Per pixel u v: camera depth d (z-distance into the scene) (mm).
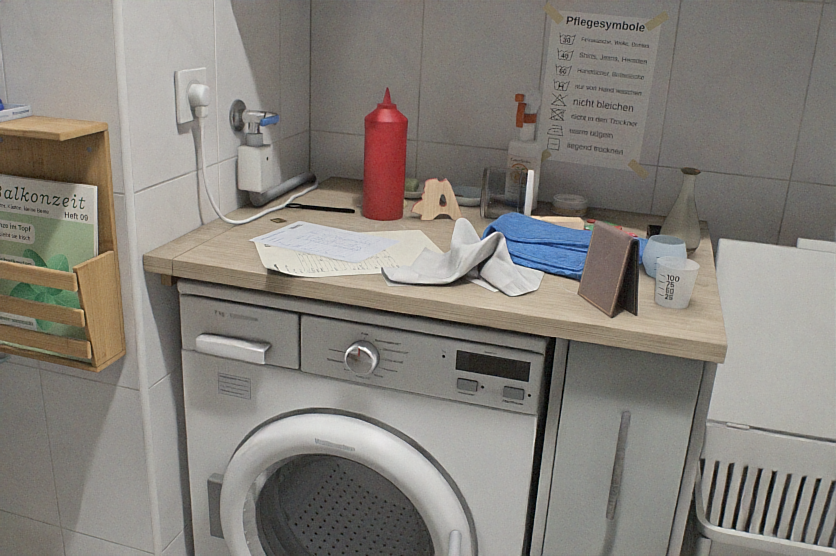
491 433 1209
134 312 1263
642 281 1238
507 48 1615
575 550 1211
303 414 1291
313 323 1235
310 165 1823
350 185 1736
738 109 1524
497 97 1652
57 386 1364
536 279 1219
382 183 1459
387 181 1459
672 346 1044
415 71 1685
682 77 1535
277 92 1617
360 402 1260
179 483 1458
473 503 1258
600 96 1590
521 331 1100
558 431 1158
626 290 1107
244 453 1308
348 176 1804
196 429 1376
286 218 1472
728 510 1523
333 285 1163
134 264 1237
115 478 1392
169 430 1400
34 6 1144
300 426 1264
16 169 1231
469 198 1599
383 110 1434
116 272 1237
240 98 1476
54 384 1365
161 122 1248
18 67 1184
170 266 1236
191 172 1354
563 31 1571
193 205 1374
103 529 1443
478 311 1109
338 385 1262
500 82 1640
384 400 1246
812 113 1487
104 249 1229
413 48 1671
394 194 1473
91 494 1423
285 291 1189
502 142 1678
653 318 1096
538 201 1683
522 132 1573
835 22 1428
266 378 1299
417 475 1223
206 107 1306
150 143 1228
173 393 1396
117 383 1321
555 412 1173
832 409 1433
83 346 1197
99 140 1169
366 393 1252
